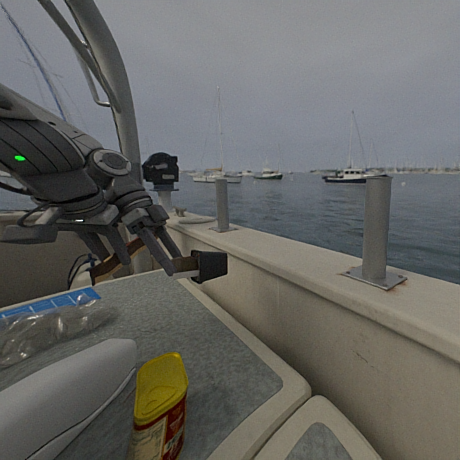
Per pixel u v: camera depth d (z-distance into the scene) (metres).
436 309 0.422
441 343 0.366
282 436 0.381
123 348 0.463
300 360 0.666
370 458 0.368
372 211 0.515
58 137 0.378
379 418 0.499
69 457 0.413
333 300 0.514
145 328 0.642
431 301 0.449
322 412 0.413
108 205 0.467
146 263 1.211
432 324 0.380
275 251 0.760
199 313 0.708
